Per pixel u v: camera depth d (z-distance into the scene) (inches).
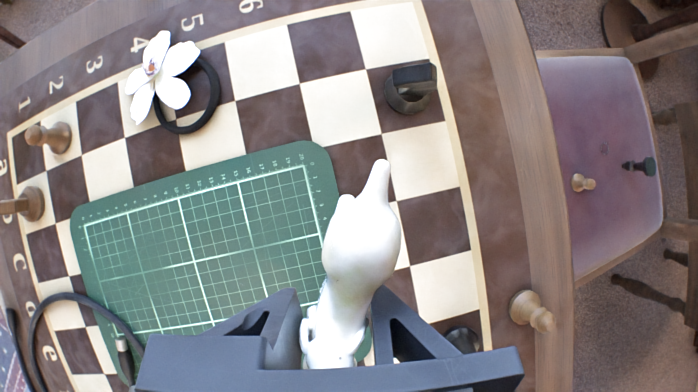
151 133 10.88
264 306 4.53
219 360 3.10
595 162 21.53
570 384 12.04
